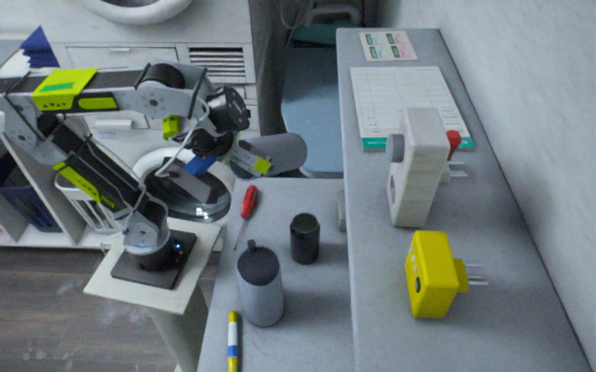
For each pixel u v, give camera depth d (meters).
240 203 1.057
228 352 0.774
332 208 1.038
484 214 0.471
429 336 0.373
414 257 0.380
